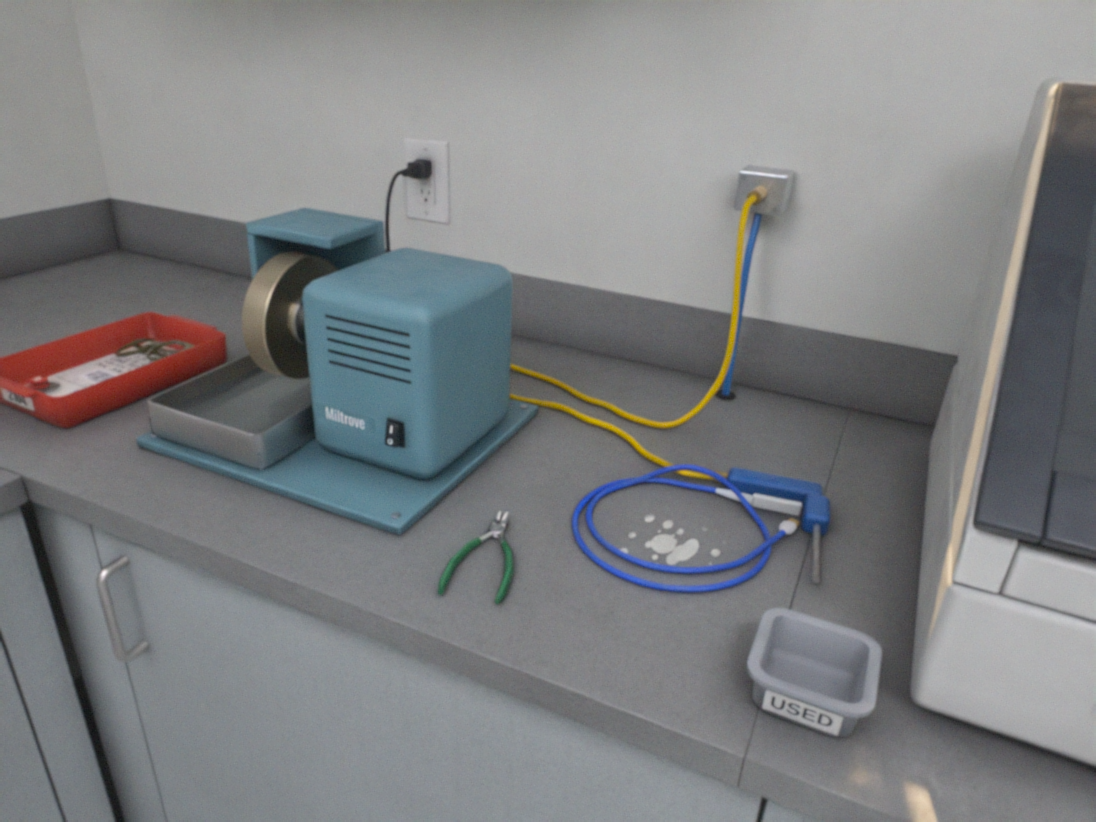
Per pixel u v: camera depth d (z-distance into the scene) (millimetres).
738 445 974
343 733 808
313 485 827
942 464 766
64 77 1427
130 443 910
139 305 1313
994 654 545
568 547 771
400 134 1227
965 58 882
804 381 1095
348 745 813
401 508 797
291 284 876
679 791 632
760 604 709
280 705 839
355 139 1266
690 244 1098
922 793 541
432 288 798
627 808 666
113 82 1441
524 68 1102
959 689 567
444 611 681
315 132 1294
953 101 902
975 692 563
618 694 607
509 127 1146
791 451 966
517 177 1171
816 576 724
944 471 735
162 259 1545
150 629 895
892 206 971
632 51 1031
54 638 948
